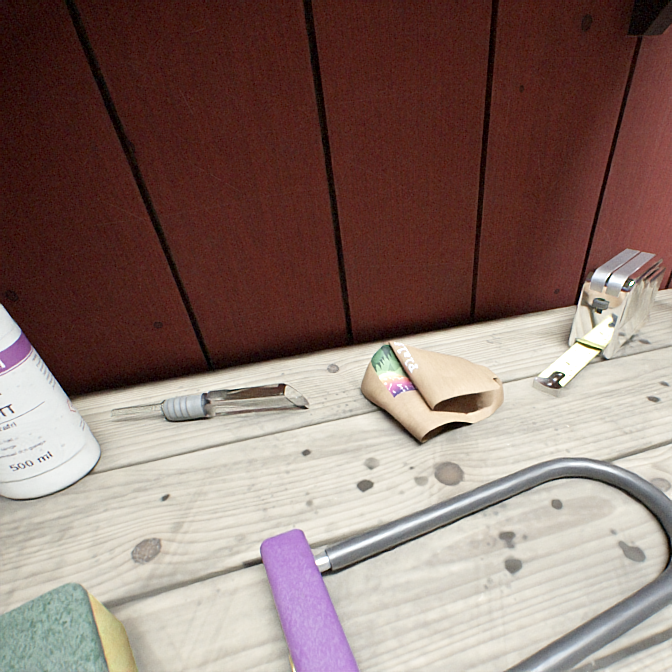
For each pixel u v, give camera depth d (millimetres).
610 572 255
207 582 251
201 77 304
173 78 300
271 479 313
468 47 346
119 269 358
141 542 272
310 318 441
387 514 289
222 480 312
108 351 395
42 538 275
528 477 294
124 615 236
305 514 289
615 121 422
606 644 213
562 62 375
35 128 292
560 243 486
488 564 260
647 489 287
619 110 417
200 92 309
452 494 301
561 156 425
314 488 306
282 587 220
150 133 313
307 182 365
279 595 217
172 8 280
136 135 311
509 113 386
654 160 462
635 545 269
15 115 285
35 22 264
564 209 462
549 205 453
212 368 457
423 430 327
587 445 339
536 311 535
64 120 295
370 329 473
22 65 273
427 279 459
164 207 343
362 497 300
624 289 386
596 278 397
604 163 445
